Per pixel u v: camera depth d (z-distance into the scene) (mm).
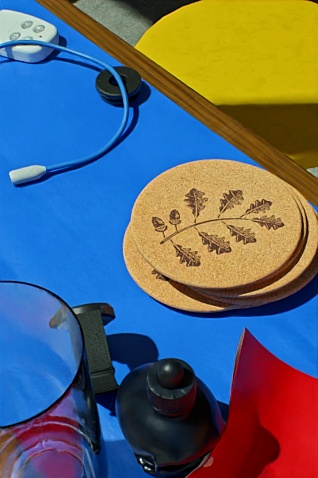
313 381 448
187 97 598
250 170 504
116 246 515
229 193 493
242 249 467
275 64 989
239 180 500
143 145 568
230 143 568
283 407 436
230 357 464
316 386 446
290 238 471
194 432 373
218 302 475
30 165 560
